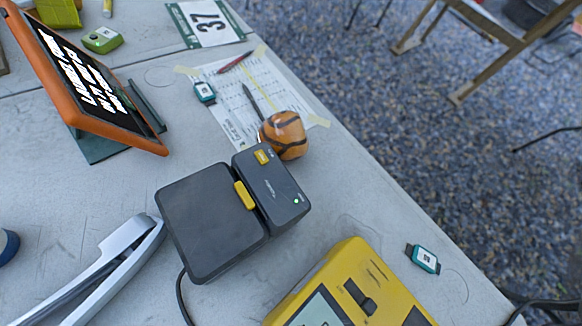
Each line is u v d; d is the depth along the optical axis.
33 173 0.371
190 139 0.460
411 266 0.431
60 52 0.340
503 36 1.764
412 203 0.500
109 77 0.440
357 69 1.900
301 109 0.564
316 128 0.546
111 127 0.306
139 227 0.332
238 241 0.293
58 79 0.282
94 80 0.369
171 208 0.295
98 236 0.348
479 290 0.436
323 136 0.538
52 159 0.387
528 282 1.293
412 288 0.411
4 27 0.495
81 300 0.309
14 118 0.406
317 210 0.445
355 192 0.483
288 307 0.294
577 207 1.678
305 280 0.343
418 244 0.445
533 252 1.397
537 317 1.197
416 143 1.636
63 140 0.406
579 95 2.561
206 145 0.462
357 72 1.893
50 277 0.313
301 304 0.297
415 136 1.671
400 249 0.442
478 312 0.415
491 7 3.361
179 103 0.497
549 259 1.399
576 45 3.332
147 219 0.345
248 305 0.346
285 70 0.623
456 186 1.527
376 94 1.809
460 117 1.901
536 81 2.510
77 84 0.312
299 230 0.418
